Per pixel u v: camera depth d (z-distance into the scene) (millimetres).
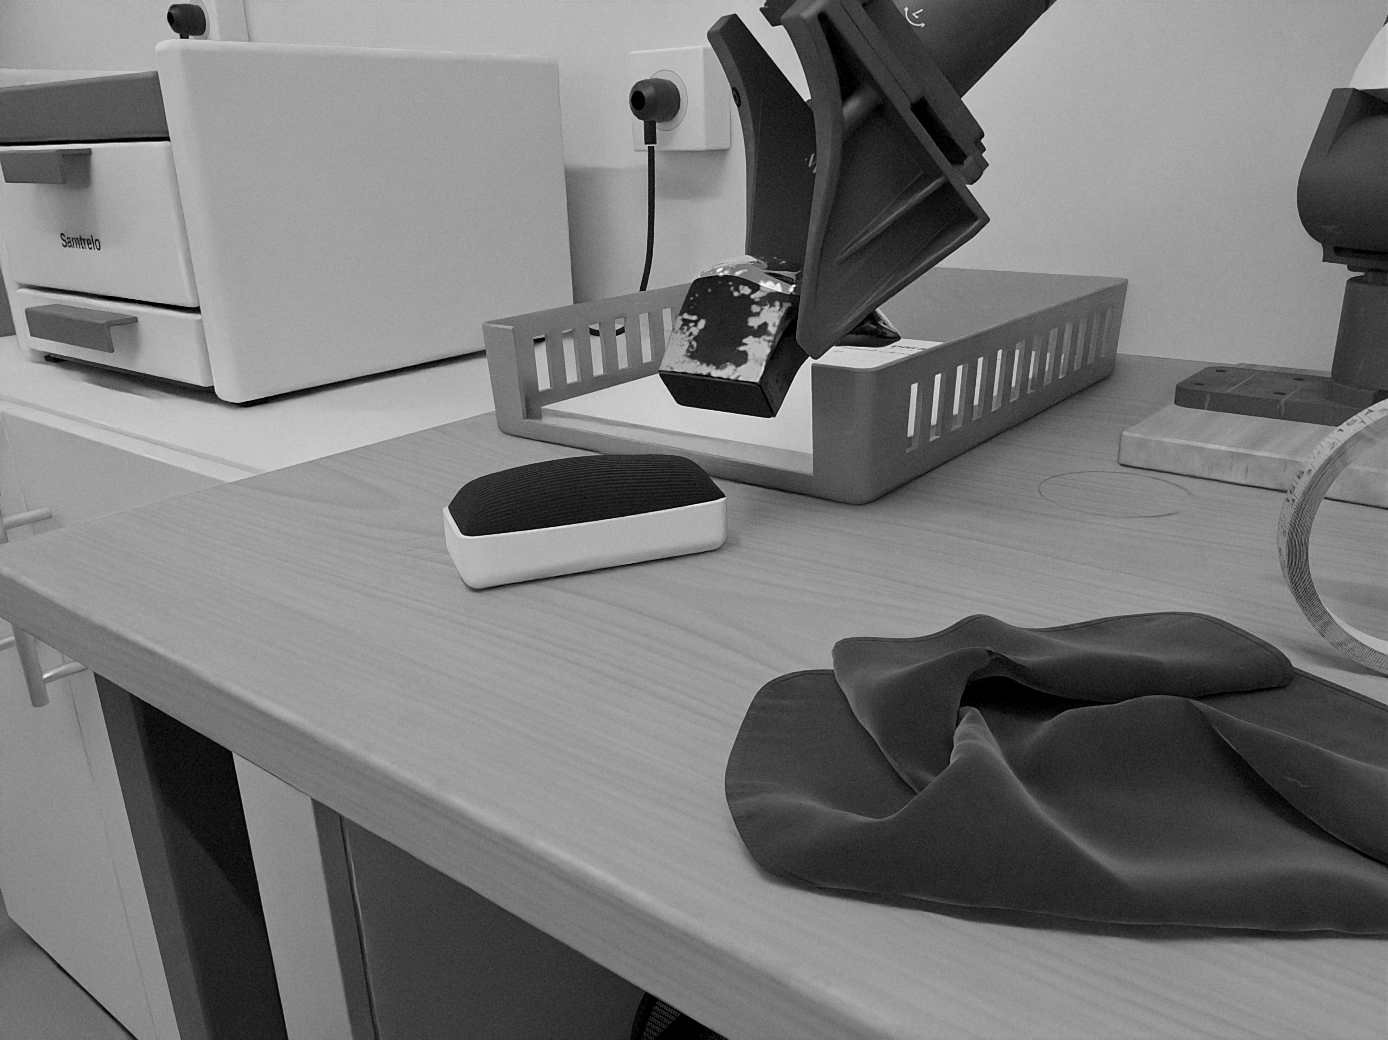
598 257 1116
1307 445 513
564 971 935
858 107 374
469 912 829
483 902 839
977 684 327
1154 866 244
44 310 882
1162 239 780
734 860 261
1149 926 236
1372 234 507
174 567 453
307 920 752
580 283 1142
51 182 805
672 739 314
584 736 317
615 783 294
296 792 707
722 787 290
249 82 754
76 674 898
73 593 429
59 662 915
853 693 313
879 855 236
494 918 852
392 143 851
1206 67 733
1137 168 777
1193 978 222
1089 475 537
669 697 337
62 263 890
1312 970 223
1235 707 320
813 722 318
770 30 924
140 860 540
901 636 373
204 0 1343
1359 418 321
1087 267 818
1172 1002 216
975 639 350
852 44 360
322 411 794
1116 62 766
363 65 819
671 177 1031
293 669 362
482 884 289
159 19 1486
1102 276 736
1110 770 285
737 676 349
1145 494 508
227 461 681
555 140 983
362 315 859
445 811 290
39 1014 1211
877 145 392
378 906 756
